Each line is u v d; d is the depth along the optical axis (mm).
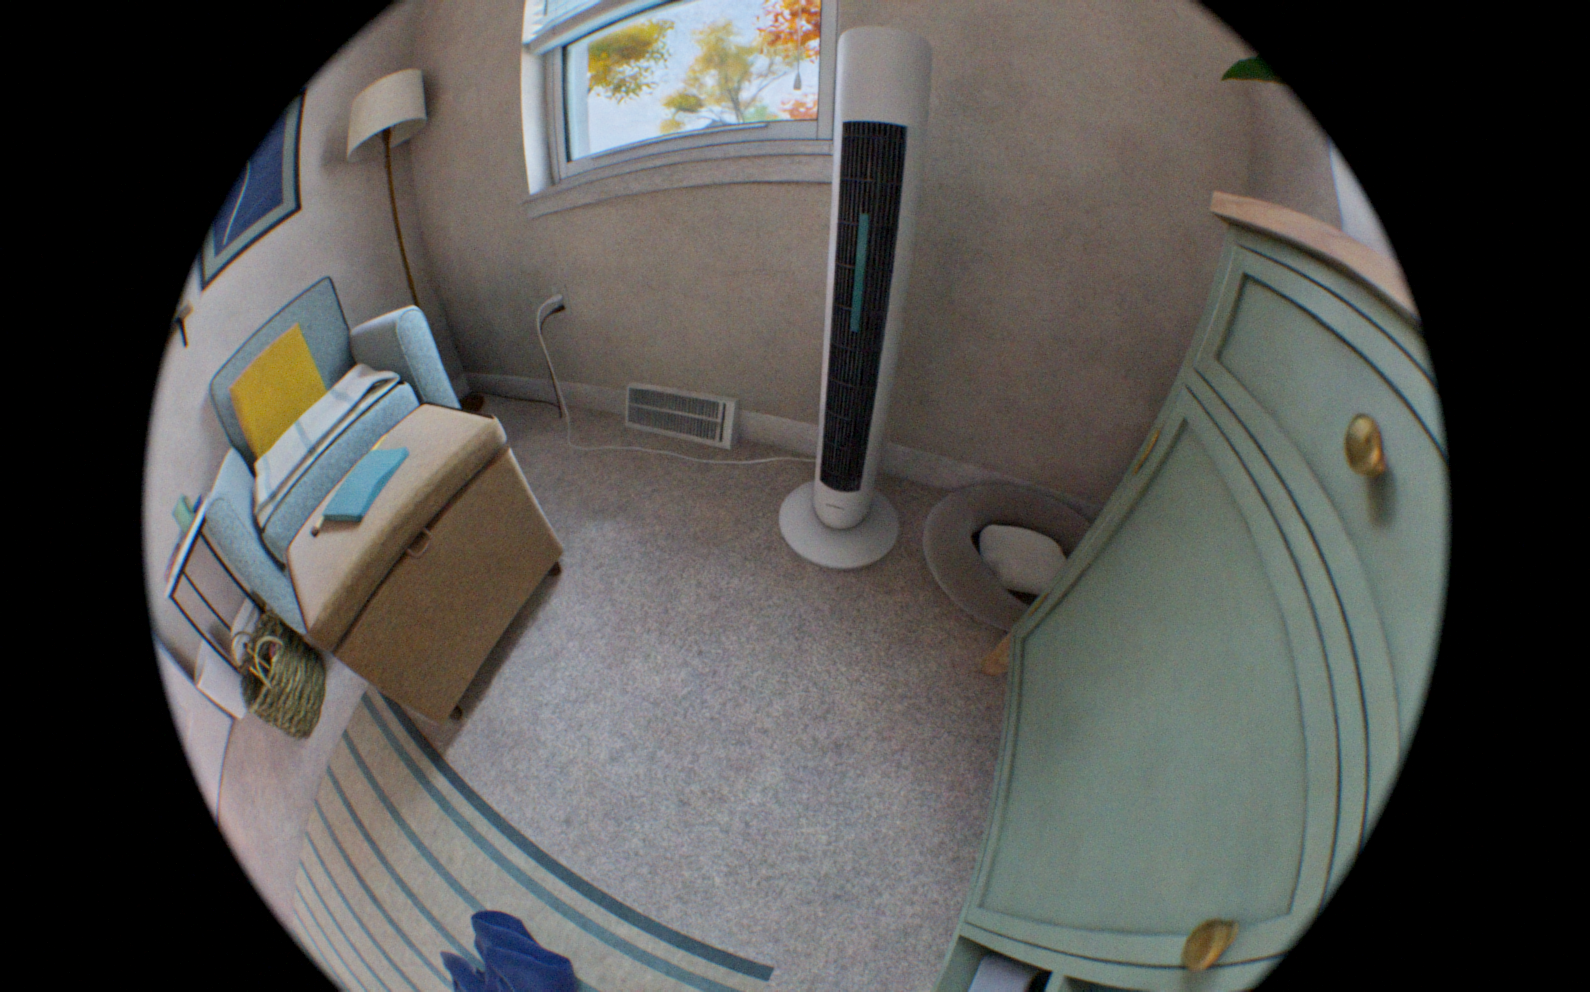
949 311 719
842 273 490
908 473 1031
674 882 428
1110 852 173
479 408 1330
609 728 596
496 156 637
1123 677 272
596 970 285
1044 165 434
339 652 289
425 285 1026
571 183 675
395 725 494
